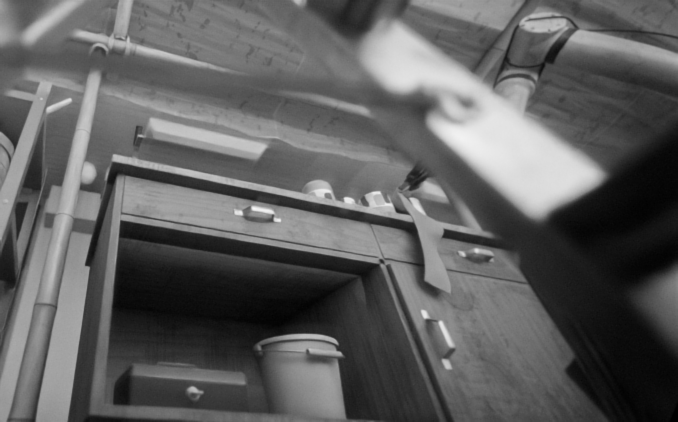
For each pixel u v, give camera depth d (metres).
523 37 1.319
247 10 1.533
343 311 1.101
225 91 1.763
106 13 1.547
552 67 1.794
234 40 1.606
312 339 0.905
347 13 0.350
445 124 0.265
